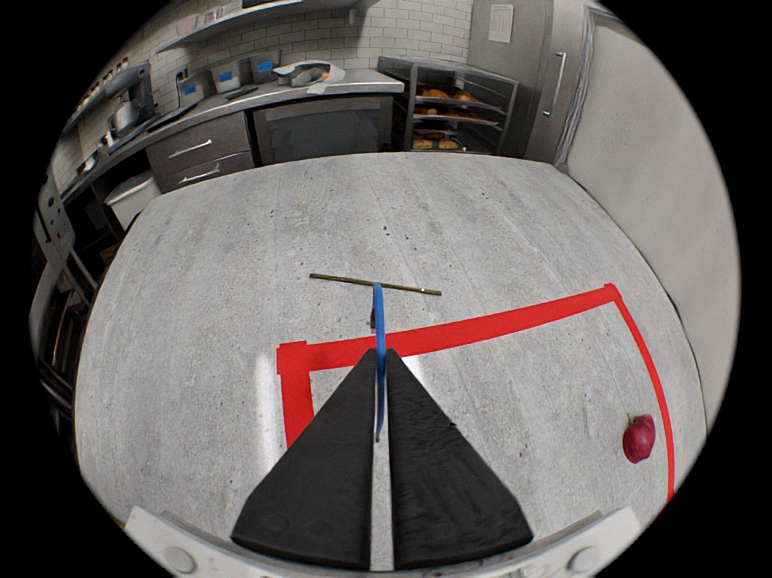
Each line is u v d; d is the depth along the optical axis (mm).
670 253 355
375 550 156
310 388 263
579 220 505
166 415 215
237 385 256
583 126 548
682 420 176
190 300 322
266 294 337
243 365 272
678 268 330
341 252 390
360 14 896
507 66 913
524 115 964
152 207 491
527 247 422
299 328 308
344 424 66
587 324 323
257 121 798
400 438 61
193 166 805
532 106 891
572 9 349
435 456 53
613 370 272
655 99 218
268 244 398
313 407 250
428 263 383
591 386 261
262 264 370
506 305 342
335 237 411
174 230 424
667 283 374
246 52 914
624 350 291
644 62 161
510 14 651
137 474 148
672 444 156
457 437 59
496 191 537
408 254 393
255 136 905
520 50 768
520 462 212
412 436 61
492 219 465
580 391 258
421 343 303
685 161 216
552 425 235
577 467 196
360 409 74
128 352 254
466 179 559
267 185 516
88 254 1019
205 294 331
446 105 1214
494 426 241
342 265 374
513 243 425
